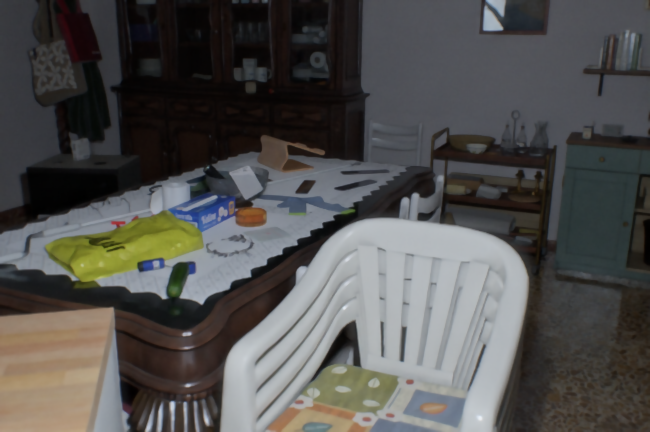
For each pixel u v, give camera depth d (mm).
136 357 1503
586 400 2634
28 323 1185
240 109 4618
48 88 4778
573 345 3089
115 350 1247
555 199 4298
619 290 3742
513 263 1443
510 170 4375
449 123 4469
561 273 3995
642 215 4079
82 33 4740
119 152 5796
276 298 1796
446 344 1566
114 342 1238
